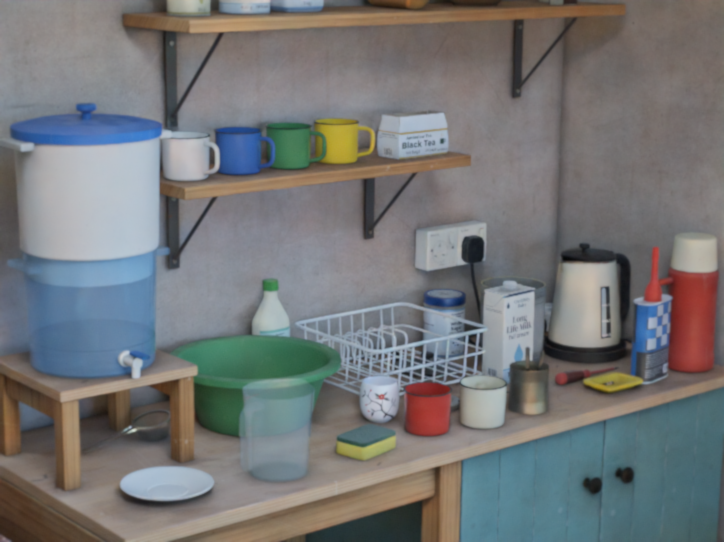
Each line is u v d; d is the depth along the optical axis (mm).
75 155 2454
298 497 2533
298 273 3165
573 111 3536
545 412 2957
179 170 2768
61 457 2514
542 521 2973
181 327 3004
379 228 3281
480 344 3287
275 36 3024
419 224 3351
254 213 3069
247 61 2993
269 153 2925
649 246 3414
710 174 3258
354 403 2999
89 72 2780
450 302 3281
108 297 2737
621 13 3304
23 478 2579
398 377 3173
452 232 3359
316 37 3087
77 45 2755
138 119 2574
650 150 3376
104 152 2463
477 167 3431
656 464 3166
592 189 3523
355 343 3171
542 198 3579
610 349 3307
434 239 3329
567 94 3543
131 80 2839
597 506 3070
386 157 3083
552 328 3339
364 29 3161
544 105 3529
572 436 2985
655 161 3369
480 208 3459
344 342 2989
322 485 2564
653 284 3139
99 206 2480
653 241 3403
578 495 3027
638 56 3367
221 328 3066
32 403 2584
